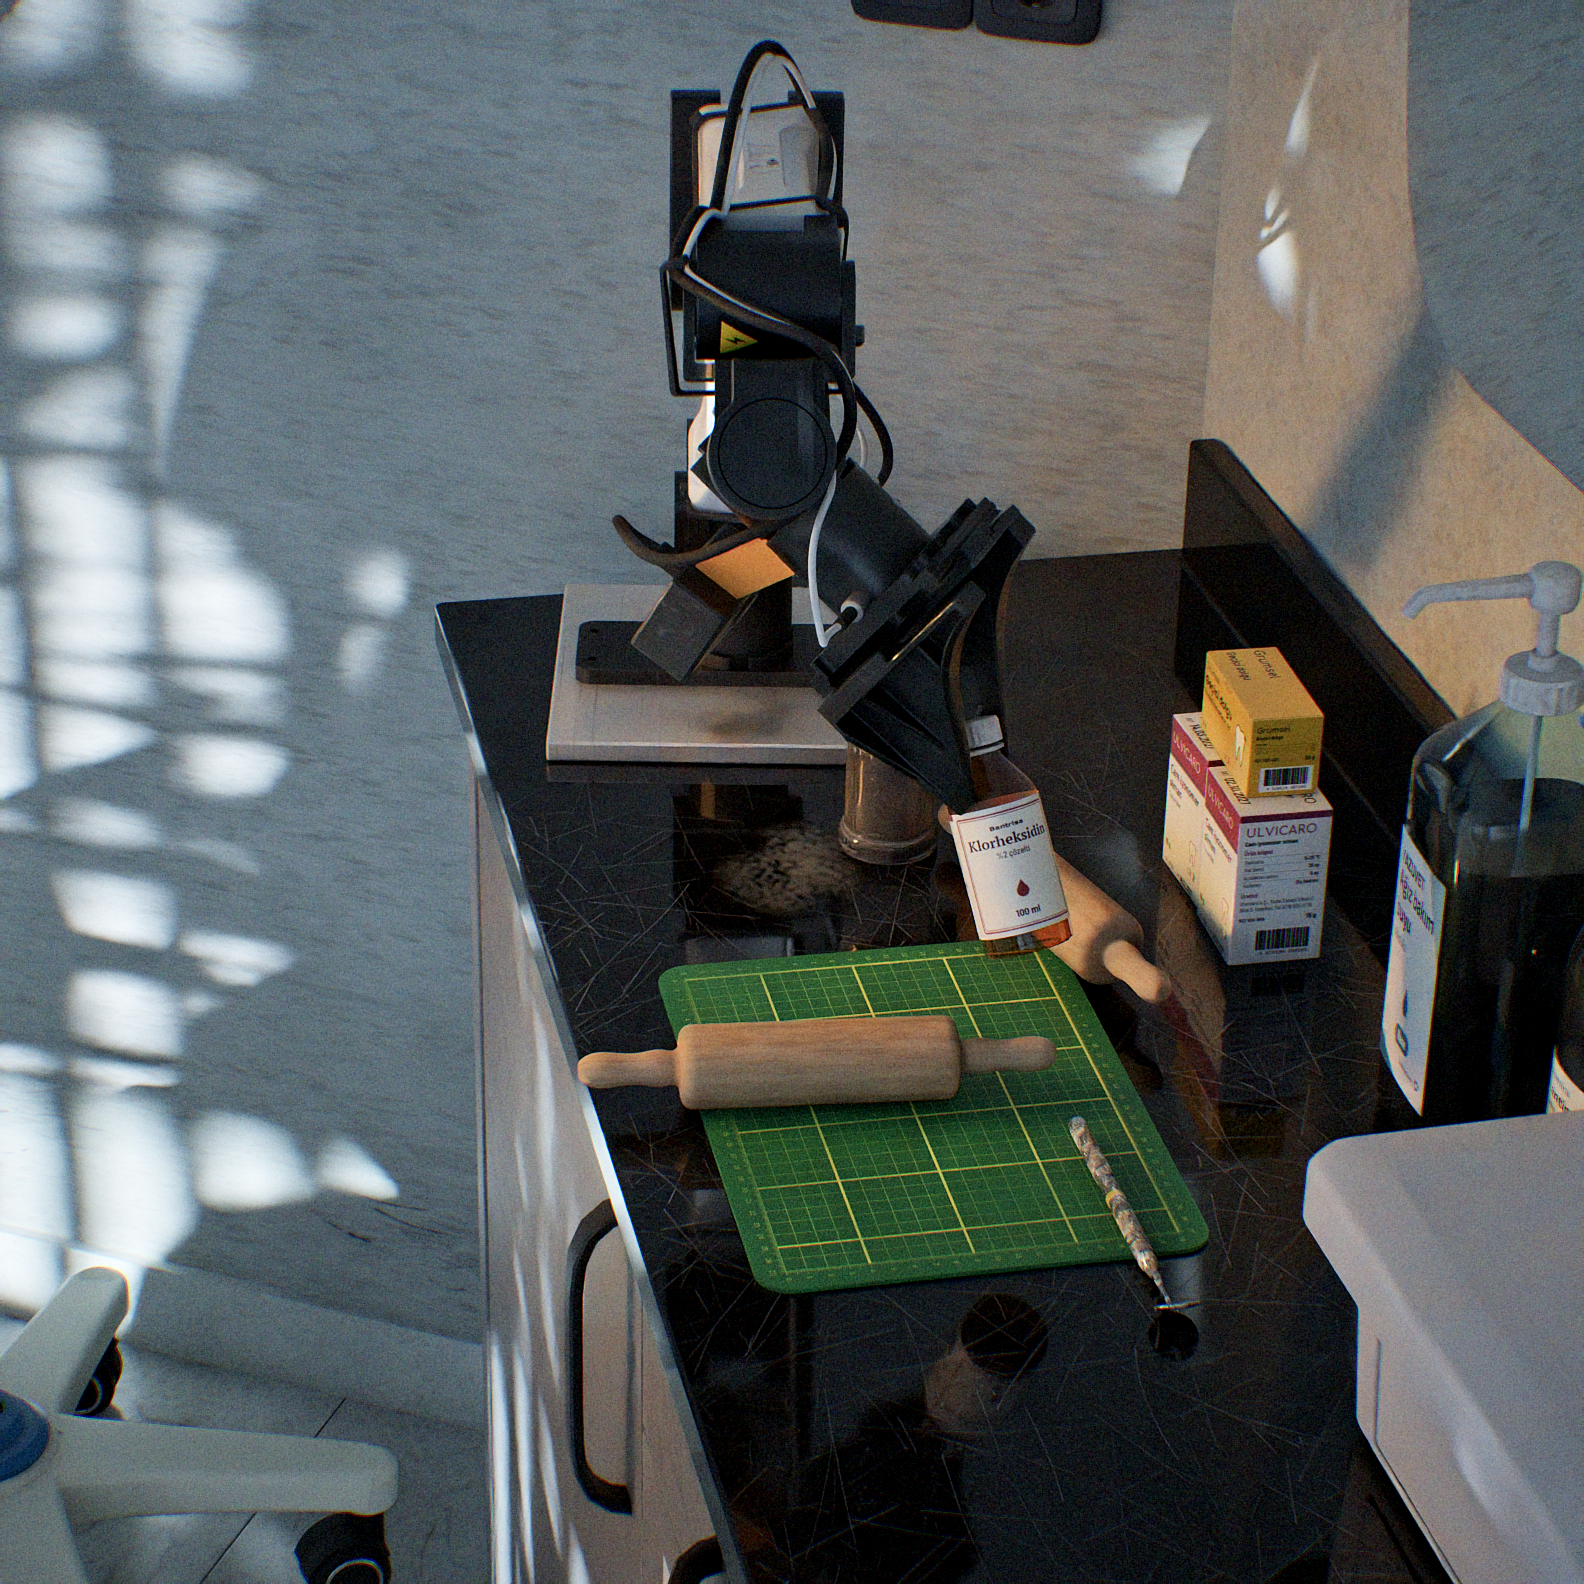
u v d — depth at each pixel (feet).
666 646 5.765
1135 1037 6.288
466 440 8.742
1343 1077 6.189
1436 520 6.810
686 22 8.099
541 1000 7.112
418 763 9.185
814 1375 5.419
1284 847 6.421
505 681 7.458
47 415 9.119
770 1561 5.043
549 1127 7.150
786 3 8.001
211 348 8.874
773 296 5.555
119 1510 8.991
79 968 9.842
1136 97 7.824
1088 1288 5.631
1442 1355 4.779
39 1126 10.132
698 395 5.655
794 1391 5.384
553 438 8.659
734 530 5.864
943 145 8.018
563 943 6.526
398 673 9.091
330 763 9.277
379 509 8.906
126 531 9.186
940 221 8.096
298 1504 9.118
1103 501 8.249
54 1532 8.753
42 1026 9.974
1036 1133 5.998
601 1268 6.607
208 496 9.059
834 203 5.744
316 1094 9.750
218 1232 10.074
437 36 8.318
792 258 5.570
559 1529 7.512
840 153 6.274
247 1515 9.662
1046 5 7.783
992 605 5.730
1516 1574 4.751
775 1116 6.025
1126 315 8.041
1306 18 7.258
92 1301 9.718
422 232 8.544
